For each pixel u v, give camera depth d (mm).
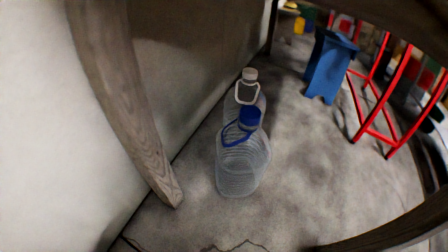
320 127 829
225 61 854
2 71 79
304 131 804
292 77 1231
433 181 449
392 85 453
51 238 176
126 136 236
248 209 526
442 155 582
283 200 546
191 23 469
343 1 157
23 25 87
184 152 695
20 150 129
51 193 192
